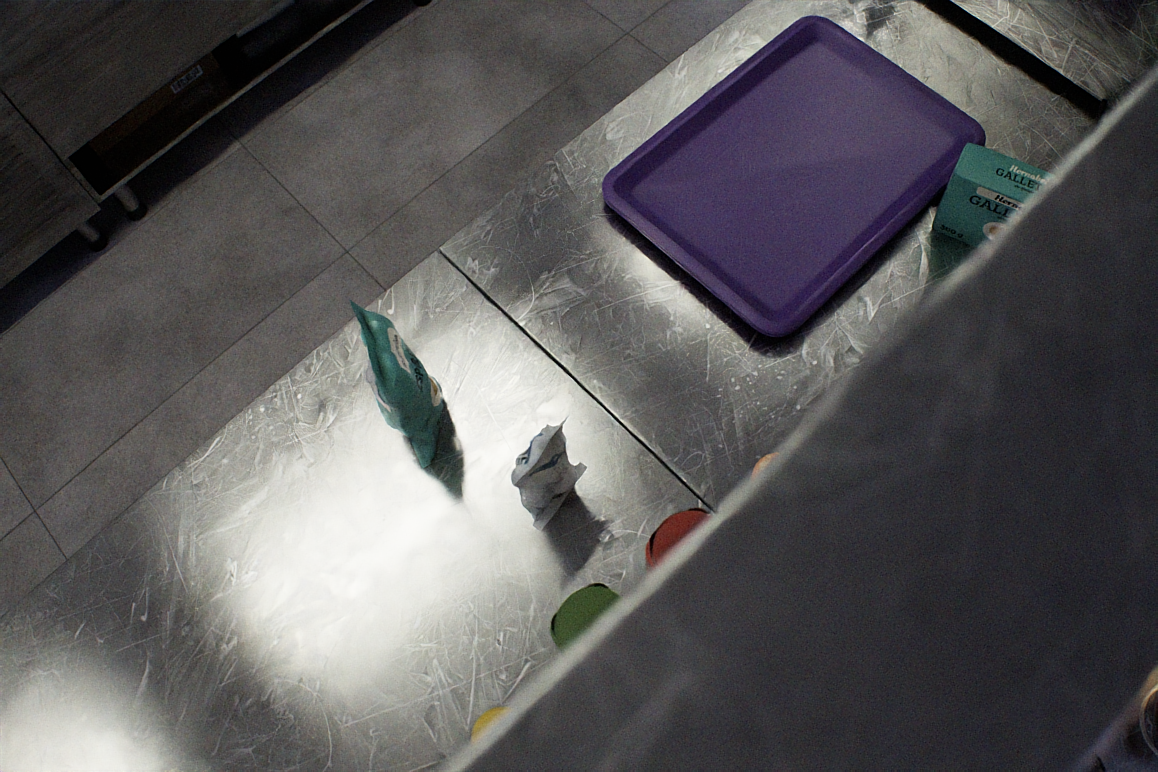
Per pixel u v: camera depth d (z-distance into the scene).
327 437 1.140
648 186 1.230
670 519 0.900
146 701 1.029
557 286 1.196
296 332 2.202
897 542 0.303
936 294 0.337
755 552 0.305
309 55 2.540
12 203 2.013
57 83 1.902
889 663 0.288
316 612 1.057
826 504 0.309
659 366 1.143
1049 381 0.320
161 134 2.260
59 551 2.033
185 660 1.045
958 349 0.327
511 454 1.114
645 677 0.292
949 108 1.227
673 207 1.214
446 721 1.000
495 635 1.033
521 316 1.183
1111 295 0.331
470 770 0.285
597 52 2.462
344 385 1.165
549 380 1.147
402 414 1.013
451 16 2.553
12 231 2.063
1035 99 1.257
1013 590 0.293
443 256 1.228
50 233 2.143
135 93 2.057
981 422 0.316
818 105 1.262
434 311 1.196
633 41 2.468
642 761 0.283
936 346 0.328
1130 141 0.356
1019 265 0.338
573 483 1.048
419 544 1.079
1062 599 0.291
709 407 1.118
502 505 1.090
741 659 0.292
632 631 0.298
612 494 1.086
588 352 1.157
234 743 1.005
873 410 0.321
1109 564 0.294
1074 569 0.294
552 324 1.176
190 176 2.410
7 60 1.789
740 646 0.294
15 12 1.736
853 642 0.291
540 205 1.245
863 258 1.148
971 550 0.299
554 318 1.179
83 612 1.075
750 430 1.103
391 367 0.971
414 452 1.124
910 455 0.314
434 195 2.322
